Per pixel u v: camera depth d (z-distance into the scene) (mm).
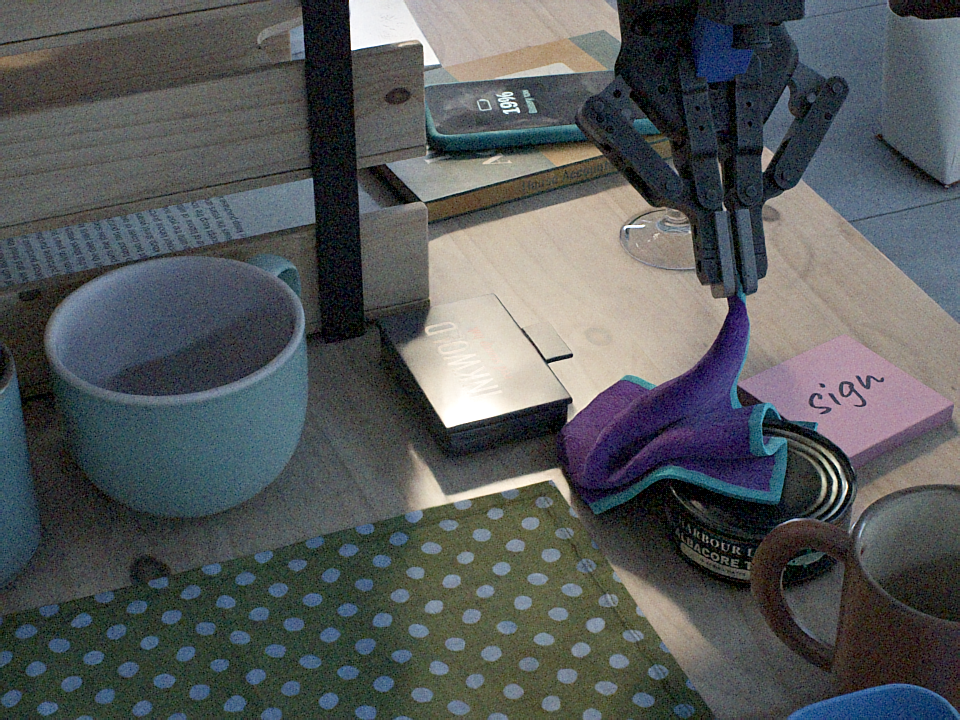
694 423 828
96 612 791
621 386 915
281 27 1046
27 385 911
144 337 878
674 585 806
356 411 912
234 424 789
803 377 917
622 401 906
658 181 818
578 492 859
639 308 987
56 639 776
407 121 912
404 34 1248
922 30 2446
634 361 946
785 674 761
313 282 943
